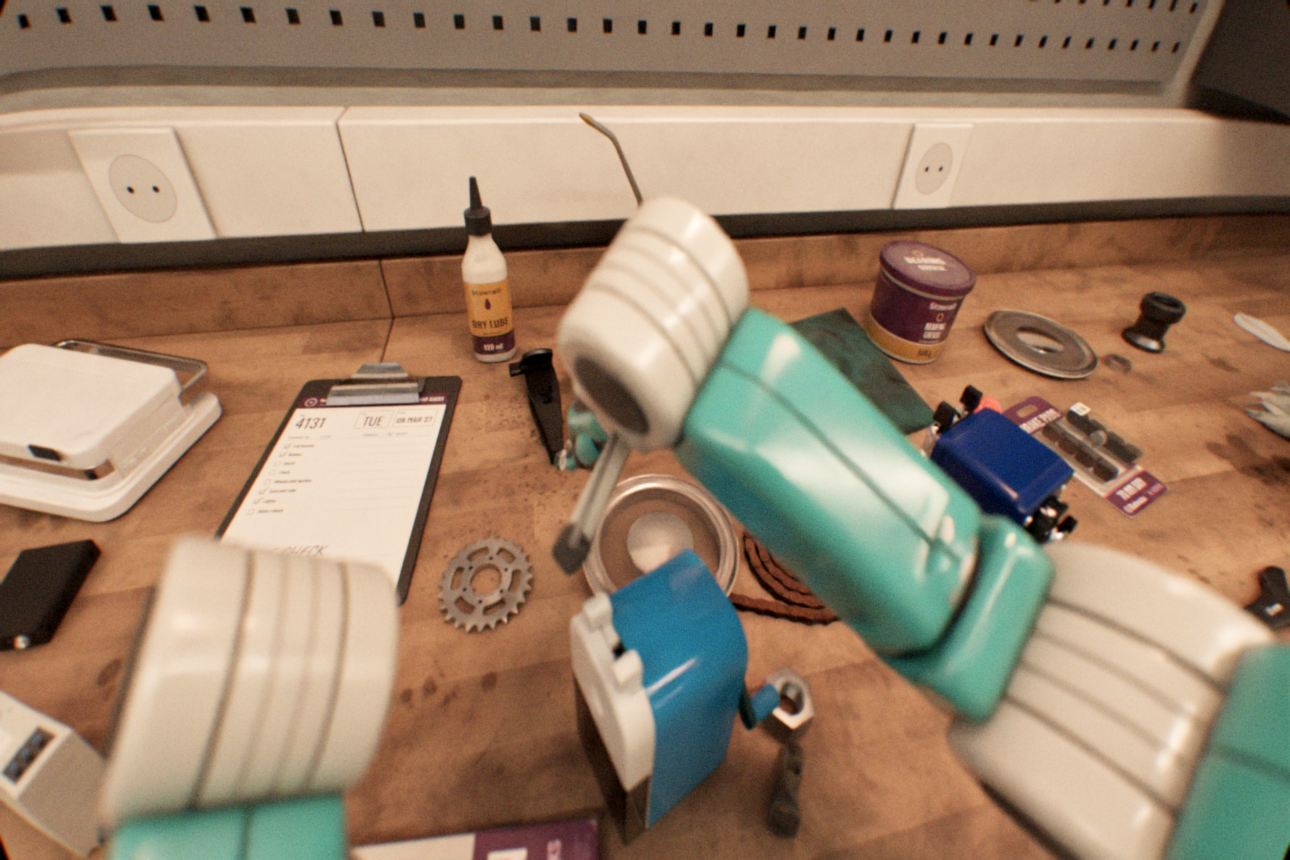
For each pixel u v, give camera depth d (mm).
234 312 584
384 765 303
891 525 176
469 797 294
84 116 459
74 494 399
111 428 398
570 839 264
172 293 560
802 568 198
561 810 292
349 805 288
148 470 426
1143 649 151
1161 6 644
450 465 469
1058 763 151
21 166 450
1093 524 459
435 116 512
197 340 578
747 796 301
